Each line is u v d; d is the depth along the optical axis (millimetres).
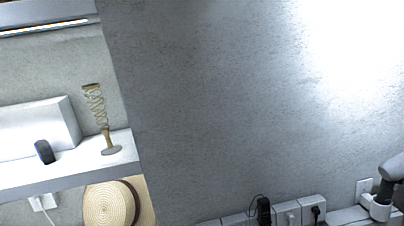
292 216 754
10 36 759
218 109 652
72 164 701
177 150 675
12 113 738
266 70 636
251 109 668
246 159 721
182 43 580
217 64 610
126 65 577
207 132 671
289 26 607
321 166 776
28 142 776
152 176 691
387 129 767
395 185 714
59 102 762
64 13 519
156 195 714
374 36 652
